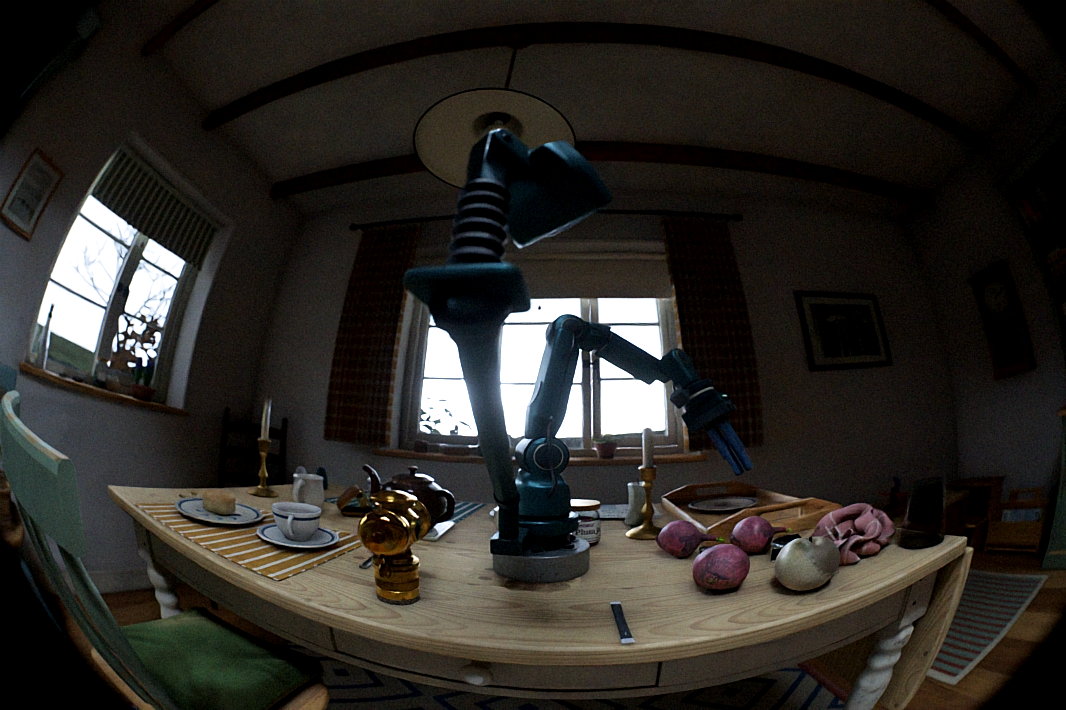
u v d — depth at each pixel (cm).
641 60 110.2
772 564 39.6
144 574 51.8
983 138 83.0
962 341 136.0
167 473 90.7
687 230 173.7
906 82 80.5
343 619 24.6
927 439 134.5
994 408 103.4
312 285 183.3
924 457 131.1
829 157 146.3
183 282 125.6
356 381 150.1
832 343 157.3
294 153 147.0
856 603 22.0
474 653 23.7
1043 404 64.3
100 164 48.3
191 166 101.8
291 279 186.0
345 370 152.0
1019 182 65.7
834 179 151.4
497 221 21.5
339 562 39.7
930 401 141.9
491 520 81.7
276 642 64.4
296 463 148.7
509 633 26.8
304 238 196.2
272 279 178.5
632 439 169.7
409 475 67.8
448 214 193.7
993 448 97.5
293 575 30.6
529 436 54.0
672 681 24.8
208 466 118.0
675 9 83.6
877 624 23.2
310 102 116.7
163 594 25.4
